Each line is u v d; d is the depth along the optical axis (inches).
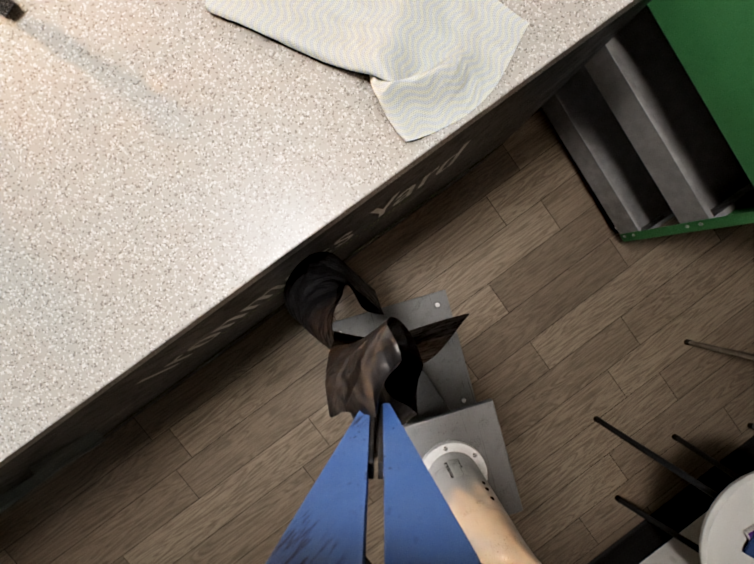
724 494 34.54
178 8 14.25
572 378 53.43
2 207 14.15
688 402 54.57
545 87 24.49
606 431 54.02
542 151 51.96
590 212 52.67
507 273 52.32
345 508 3.71
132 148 14.34
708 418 54.85
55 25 14.02
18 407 14.46
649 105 39.72
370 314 50.95
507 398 52.99
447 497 18.96
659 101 39.76
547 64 15.36
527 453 53.47
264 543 51.79
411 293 51.65
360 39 14.13
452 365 51.86
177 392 50.34
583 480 54.10
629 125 38.84
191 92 14.39
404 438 4.79
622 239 50.00
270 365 50.92
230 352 50.55
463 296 52.08
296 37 14.00
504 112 22.46
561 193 52.33
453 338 51.73
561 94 48.83
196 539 51.23
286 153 14.68
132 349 14.62
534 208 52.19
